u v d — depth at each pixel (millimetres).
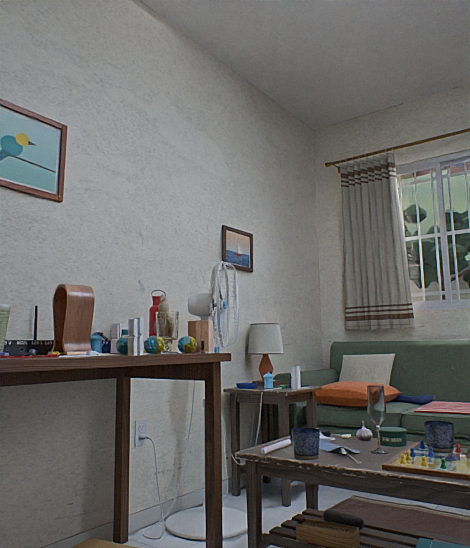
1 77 1818
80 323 1663
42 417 1814
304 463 1502
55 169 1955
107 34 2266
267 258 3204
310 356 3545
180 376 1870
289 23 2658
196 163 2703
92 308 1687
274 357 3151
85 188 2078
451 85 3318
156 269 2371
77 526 1886
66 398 1903
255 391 2528
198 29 2698
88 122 2126
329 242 3774
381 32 2746
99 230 2115
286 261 3402
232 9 2542
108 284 2125
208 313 2271
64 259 1959
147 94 2443
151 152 2424
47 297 1881
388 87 3333
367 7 2541
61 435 1870
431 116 3422
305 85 3293
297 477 1550
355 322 3532
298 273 3525
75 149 2056
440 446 1547
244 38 2782
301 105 3566
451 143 3322
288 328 3332
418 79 3237
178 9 2536
